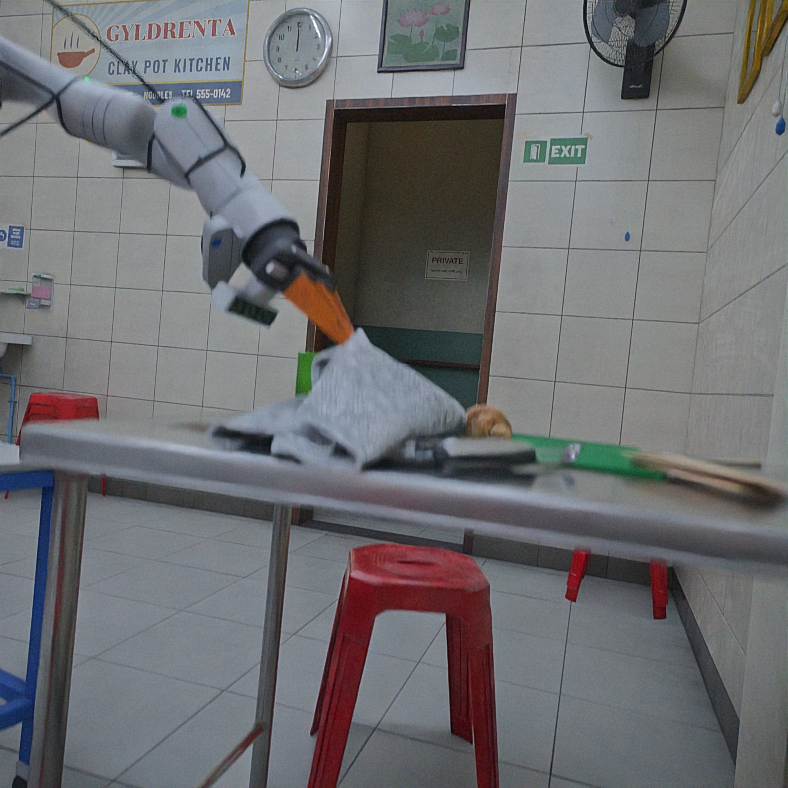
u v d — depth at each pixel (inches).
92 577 95.90
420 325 184.60
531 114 122.25
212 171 28.83
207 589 95.00
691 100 114.51
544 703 70.36
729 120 105.84
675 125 115.24
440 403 26.53
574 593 104.40
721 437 83.59
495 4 123.98
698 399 105.65
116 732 58.15
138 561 104.81
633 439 117.51
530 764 58.96
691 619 92.32
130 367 147.85
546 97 121.43
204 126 29.29
